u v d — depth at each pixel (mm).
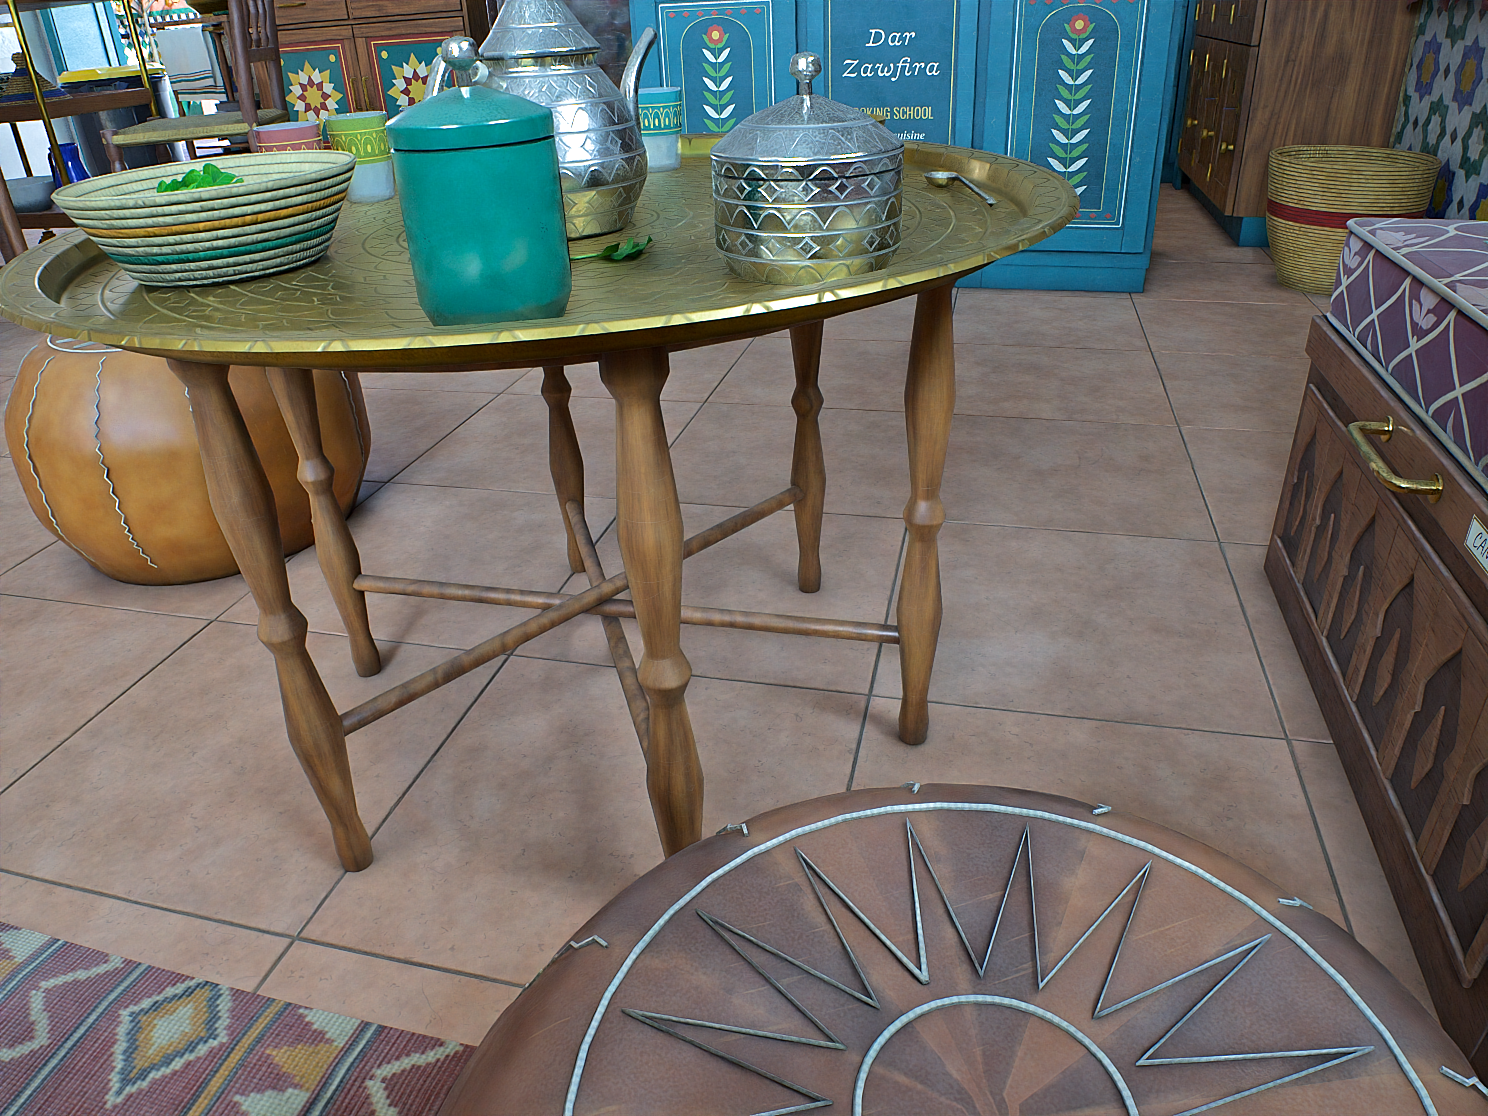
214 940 782
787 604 1194
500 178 485
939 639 1116
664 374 560
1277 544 1146
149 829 896
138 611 1245
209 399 637
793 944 388
